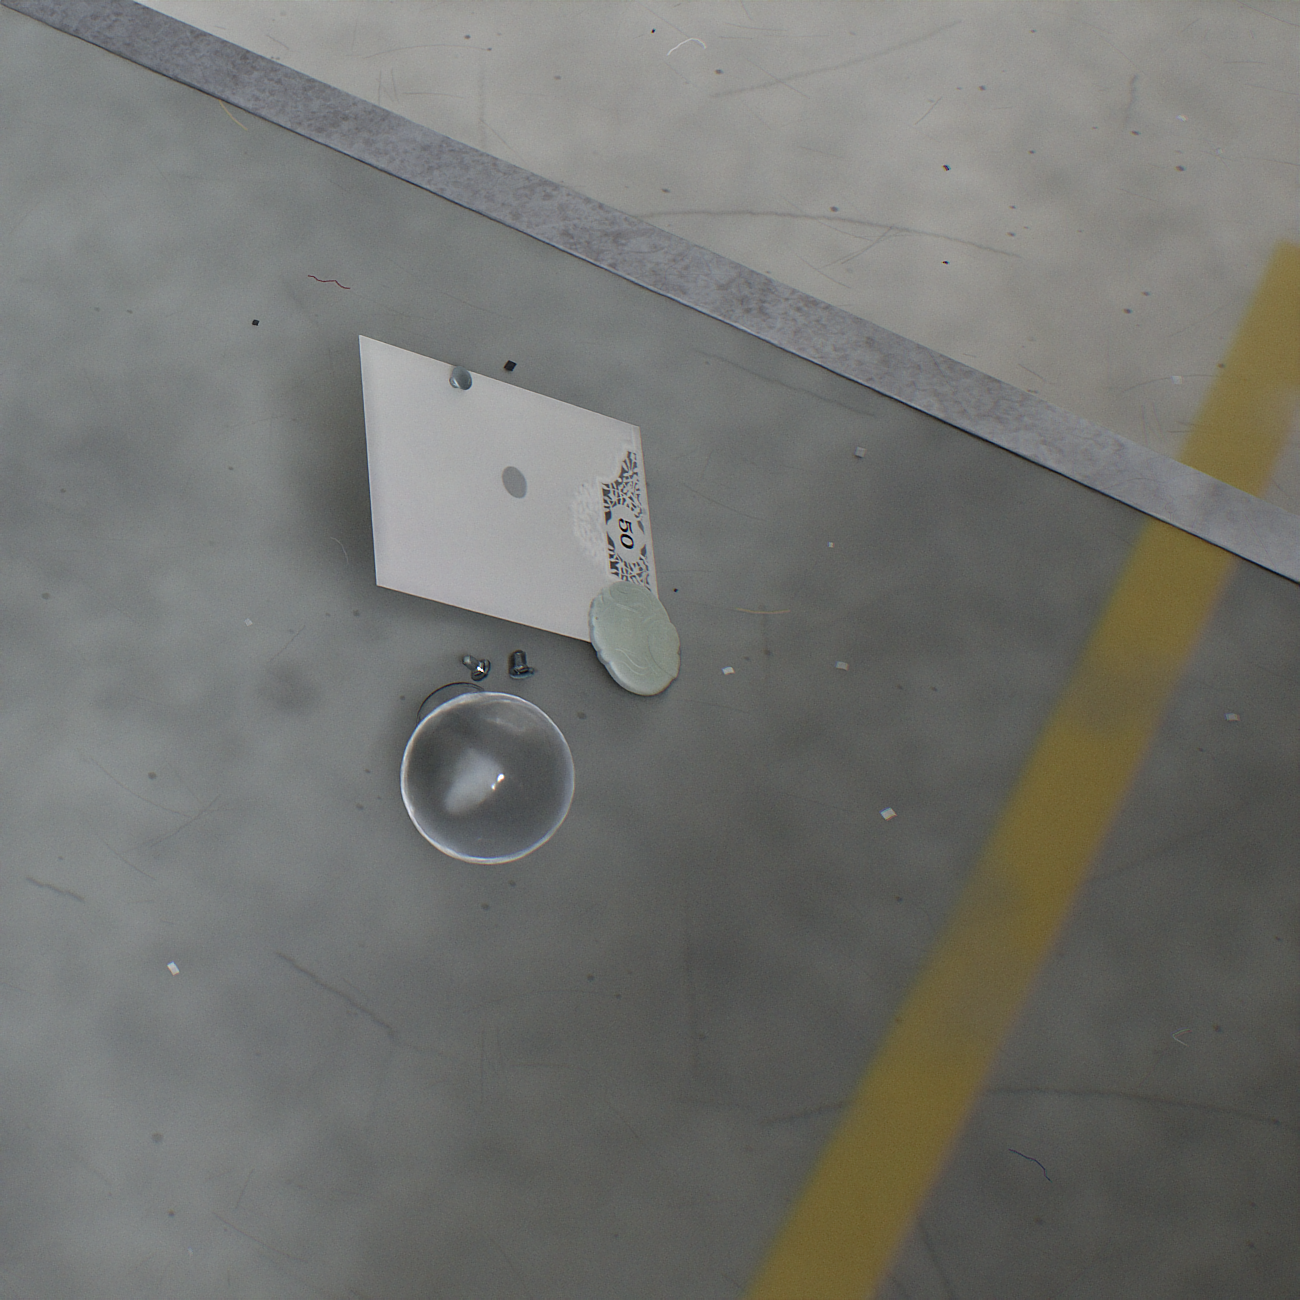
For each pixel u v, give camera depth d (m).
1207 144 1.724
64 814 1.465
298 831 1.459
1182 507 1.566
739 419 1.606
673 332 1.641
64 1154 1.358
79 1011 1.401
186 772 1.479
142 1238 1.333
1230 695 1.499
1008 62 1.763
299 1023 1.397
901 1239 1.327
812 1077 1.377
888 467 1.587
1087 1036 1.386
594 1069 1.381
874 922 1.425
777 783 1.472
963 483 1.580
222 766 1.481
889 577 1.545
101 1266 1.325
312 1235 1.333
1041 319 1.646
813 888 1.437
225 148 1.722
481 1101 1.372
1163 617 1.528
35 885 1.442
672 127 1.731
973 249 1.676
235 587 1.544
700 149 1.721
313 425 1.605
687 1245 1.328
